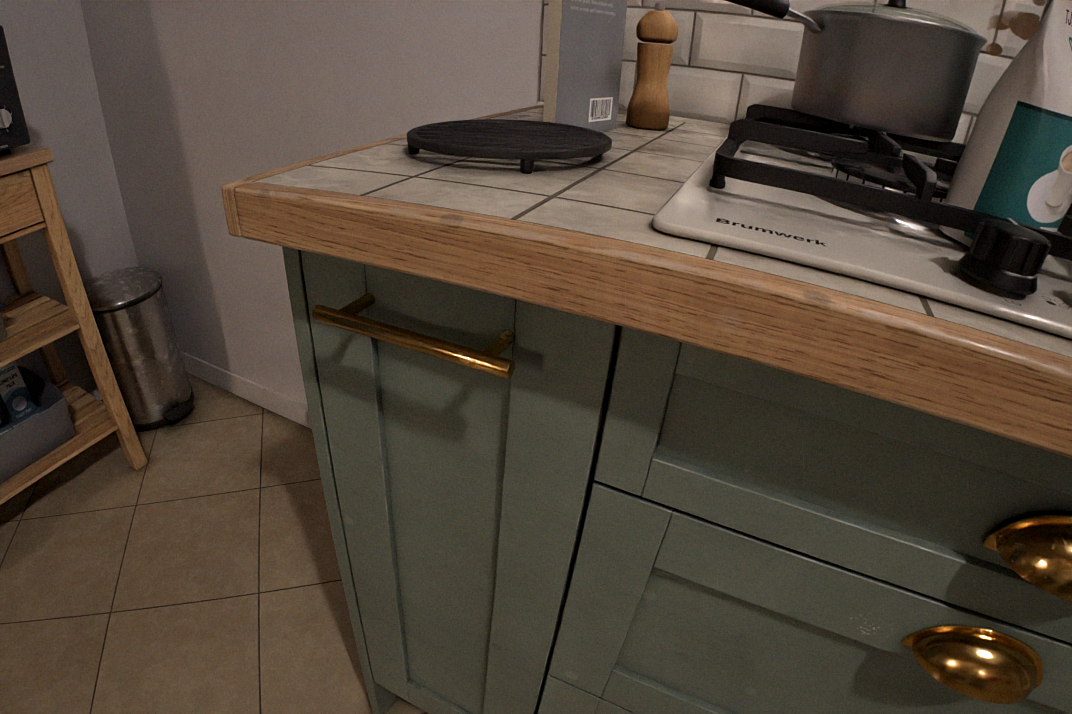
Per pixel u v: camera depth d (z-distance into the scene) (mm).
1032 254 202
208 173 1322
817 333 228
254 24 1028
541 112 742
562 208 325
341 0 909
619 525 399
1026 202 240
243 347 1604
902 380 215
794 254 254
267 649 1016
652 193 363
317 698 935
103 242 1587
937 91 391
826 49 437
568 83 520
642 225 301
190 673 961
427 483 507
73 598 1083
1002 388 191
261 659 997
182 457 1491
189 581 1144
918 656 297
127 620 1049
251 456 1499
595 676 509
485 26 811
